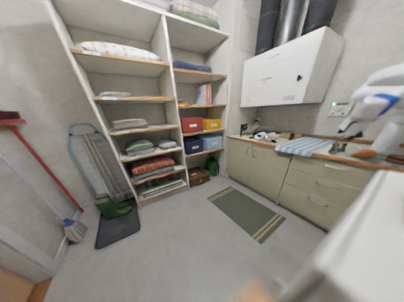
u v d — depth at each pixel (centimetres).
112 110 120.7
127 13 80.5
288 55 90.9
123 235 105.5
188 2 89.0
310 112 119.8
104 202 112.5
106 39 100.6
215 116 161.0
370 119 53.5
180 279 76.2
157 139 154.9
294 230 103.0
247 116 159.4
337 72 98.3
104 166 129.0
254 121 160.2
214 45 124.9
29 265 70.7
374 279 14.5
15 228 69.7
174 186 153.3
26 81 89.2
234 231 104.6
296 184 103.6
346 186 78.1
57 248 91.0
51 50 89.3
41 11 81.4
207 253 89.4
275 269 78.7
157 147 140.8
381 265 15.7
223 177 189.9
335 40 83.0
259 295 13.7
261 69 109.3
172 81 101.8
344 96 99.1
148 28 95.5
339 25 90.6
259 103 120.6
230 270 79.3
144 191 137.0
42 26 83.7
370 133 94.3
